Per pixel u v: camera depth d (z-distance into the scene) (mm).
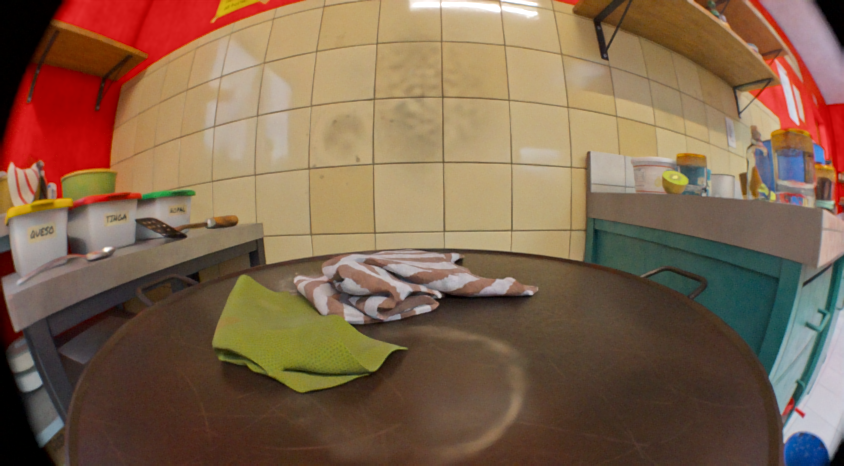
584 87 597
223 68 538
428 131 605
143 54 426
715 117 616
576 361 157
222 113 563
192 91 540
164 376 108
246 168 594
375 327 217
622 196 490
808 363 272
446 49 572
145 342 135
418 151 611
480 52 576
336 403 124
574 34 570
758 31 366
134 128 531
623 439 86
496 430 107
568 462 82
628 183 614
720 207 250
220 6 491
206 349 152
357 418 115
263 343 144
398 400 131
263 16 519
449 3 548
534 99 600
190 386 109
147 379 98
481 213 639
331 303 226
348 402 126
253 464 74
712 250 271
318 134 593
